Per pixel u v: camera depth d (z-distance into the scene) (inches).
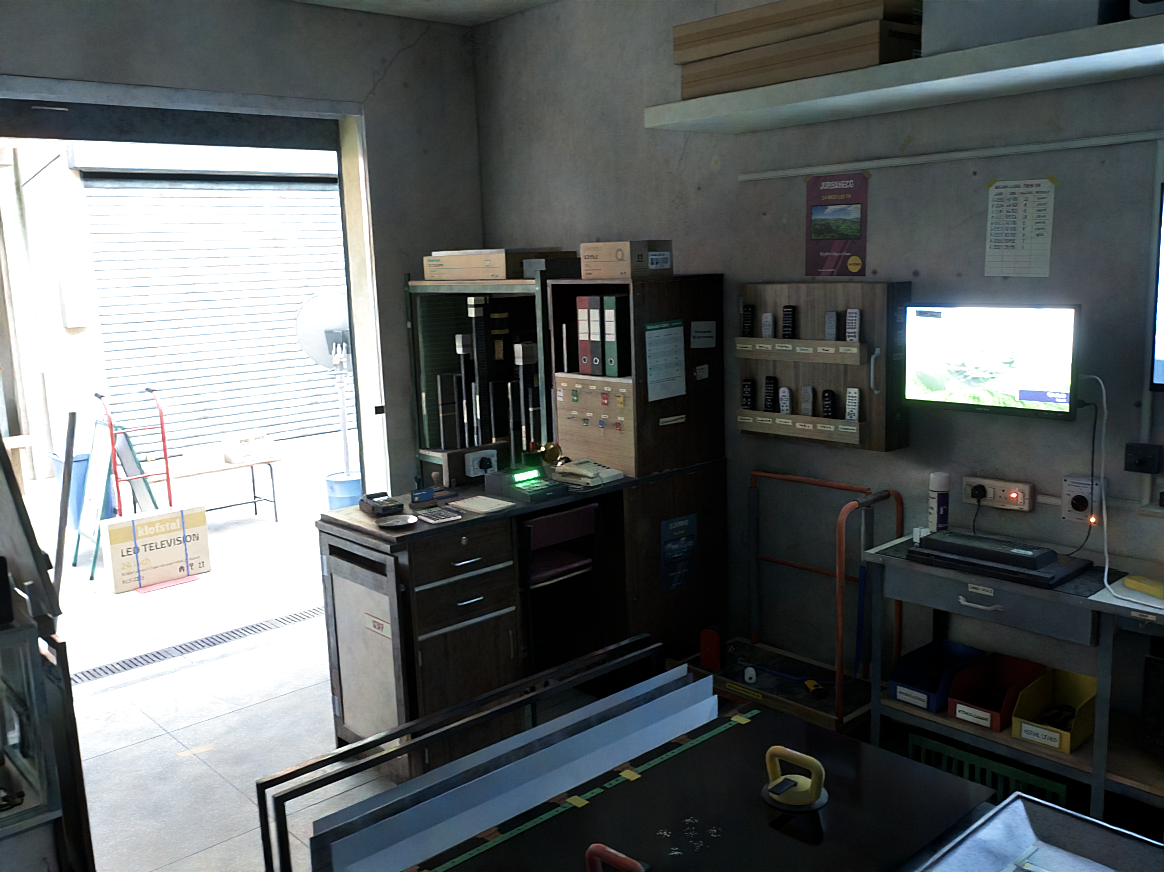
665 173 171.34
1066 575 116.56
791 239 154.82
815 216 151.07
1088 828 66.22
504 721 144.09
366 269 196.15
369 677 138.18
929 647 139.83
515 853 67.17
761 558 162.76
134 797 140.44
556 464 170.01
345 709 144.91
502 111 199.78
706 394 165.61
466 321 201.07
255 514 295.93
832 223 149.13
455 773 77.51
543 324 169.58
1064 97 123.23
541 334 169.84
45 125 164.10
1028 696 125.34
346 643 141.77
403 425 201.79
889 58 119.43
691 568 167.18
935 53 114.96
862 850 66.05
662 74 168.74
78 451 254.40
